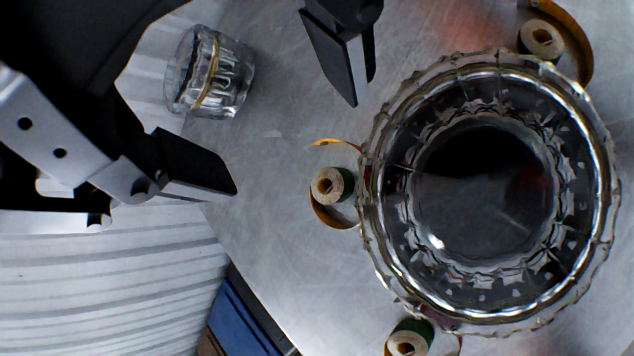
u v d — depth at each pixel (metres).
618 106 0.057
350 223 0.205
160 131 0.068
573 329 0.075
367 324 0.191
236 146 0.317
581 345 0.065
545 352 0.087
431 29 0.152
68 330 0.480
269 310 0.277
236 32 0.330
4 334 0.244
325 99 0.222
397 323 0.173
